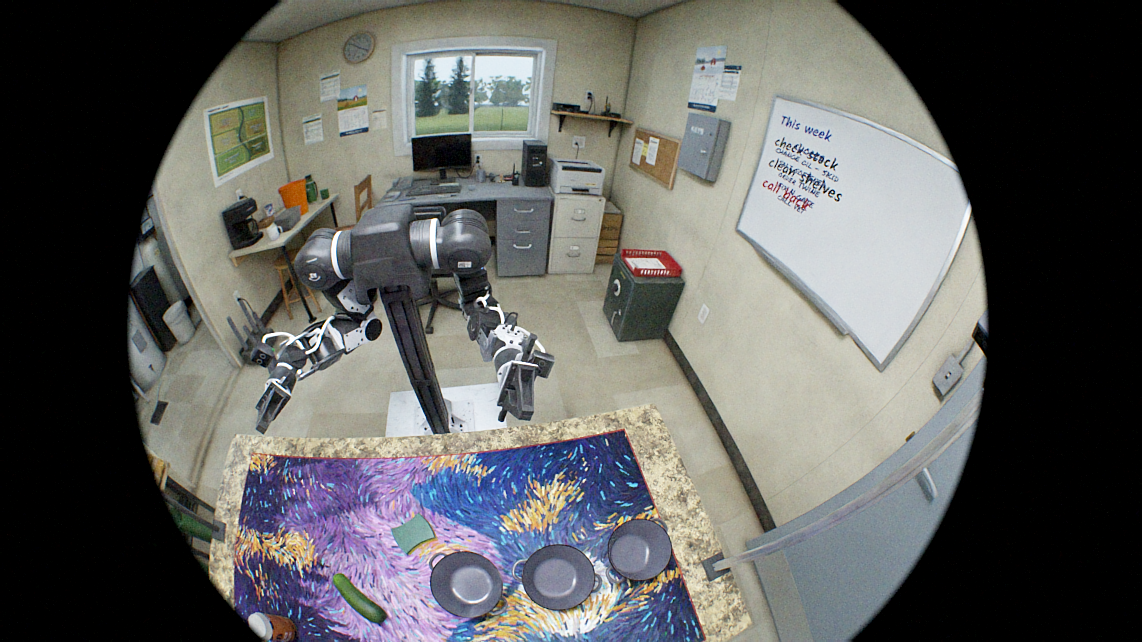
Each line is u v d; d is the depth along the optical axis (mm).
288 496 505
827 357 895
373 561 460
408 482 626
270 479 518
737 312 1428
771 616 747
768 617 748
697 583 486
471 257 535
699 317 1754
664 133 1836
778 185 1026
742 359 1404
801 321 1026
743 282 1365
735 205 1339
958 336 335
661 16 1416
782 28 646
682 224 1833
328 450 638
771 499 1118
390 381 1665
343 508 534
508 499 635
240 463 511
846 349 804
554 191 2357
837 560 557
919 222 435
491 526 580
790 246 1031
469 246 513
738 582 928
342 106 1756
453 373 1776
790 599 687
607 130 2472
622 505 643
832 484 793
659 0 1223
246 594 251
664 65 1607
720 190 1428
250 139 1270
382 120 1974
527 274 2607
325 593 361
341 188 2259
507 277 2616
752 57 900
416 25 1470
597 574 469
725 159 1333
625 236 2701
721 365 1573
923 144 324
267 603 268
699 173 1454
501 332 562
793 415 1060
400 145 2167
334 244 458
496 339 564
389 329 1996
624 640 392
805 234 941
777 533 896
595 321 2272
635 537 575
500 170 2569
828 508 682
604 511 630
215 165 971
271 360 412
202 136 737
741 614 405
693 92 1417
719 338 1584
